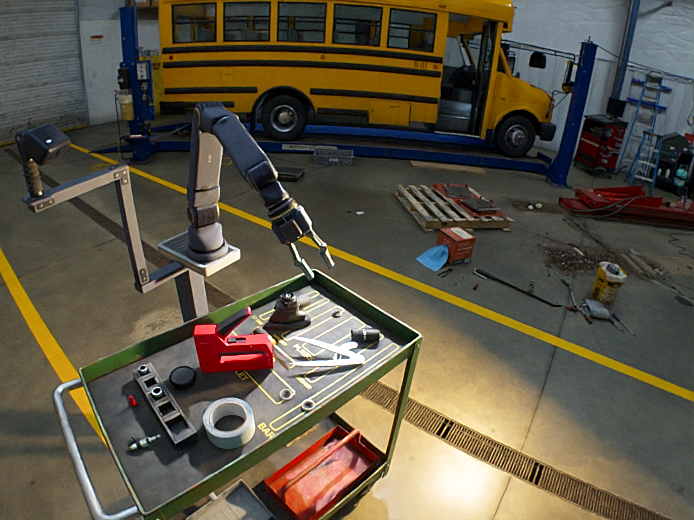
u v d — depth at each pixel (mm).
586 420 1814
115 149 5989
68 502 1233
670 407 1856
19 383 1713
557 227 4236
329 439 1484
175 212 3866
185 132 6637
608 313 2619
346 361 1001
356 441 1412
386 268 3136
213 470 703
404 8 5112
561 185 5798
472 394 1993
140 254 1003
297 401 890
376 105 5846
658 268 3497
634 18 6029
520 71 8362
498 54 5444
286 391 905
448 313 2644
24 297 2374
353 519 1362
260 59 5431
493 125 6165
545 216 4523
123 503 1288
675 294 3038
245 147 770
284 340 1079
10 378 1728
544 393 1998
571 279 3171
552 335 2467
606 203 4534
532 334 2471
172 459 711
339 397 865
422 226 3905
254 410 853
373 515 1381
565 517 1342
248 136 785
